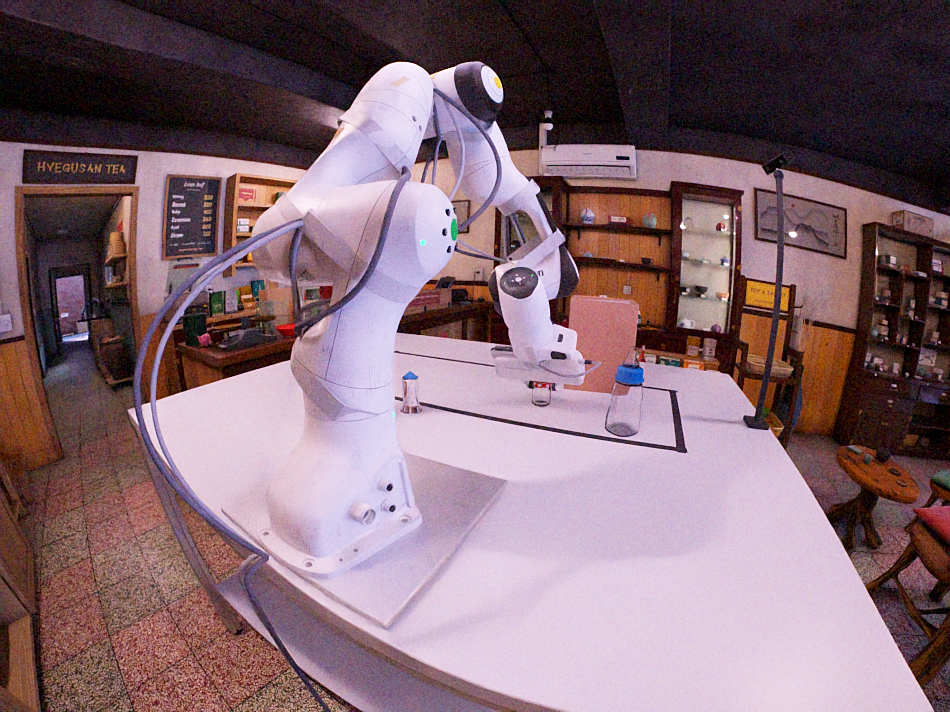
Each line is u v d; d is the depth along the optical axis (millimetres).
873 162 1625
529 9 1281
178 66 978
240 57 1246
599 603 299
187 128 2019
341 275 321
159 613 769
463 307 3182
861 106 1092
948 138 825
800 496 417
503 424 747
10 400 1008
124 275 3002
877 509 1290
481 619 285
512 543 399
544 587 327
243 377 955
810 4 632
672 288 2631
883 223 1784
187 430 581
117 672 465
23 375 1104
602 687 201
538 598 312
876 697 97
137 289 2021
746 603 256
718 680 179
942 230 1417
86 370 3472
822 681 135
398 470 405
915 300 1696
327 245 310
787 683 149
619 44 1257
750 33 1003
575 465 585
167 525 1262
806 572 267
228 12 912
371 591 296
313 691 333
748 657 191
